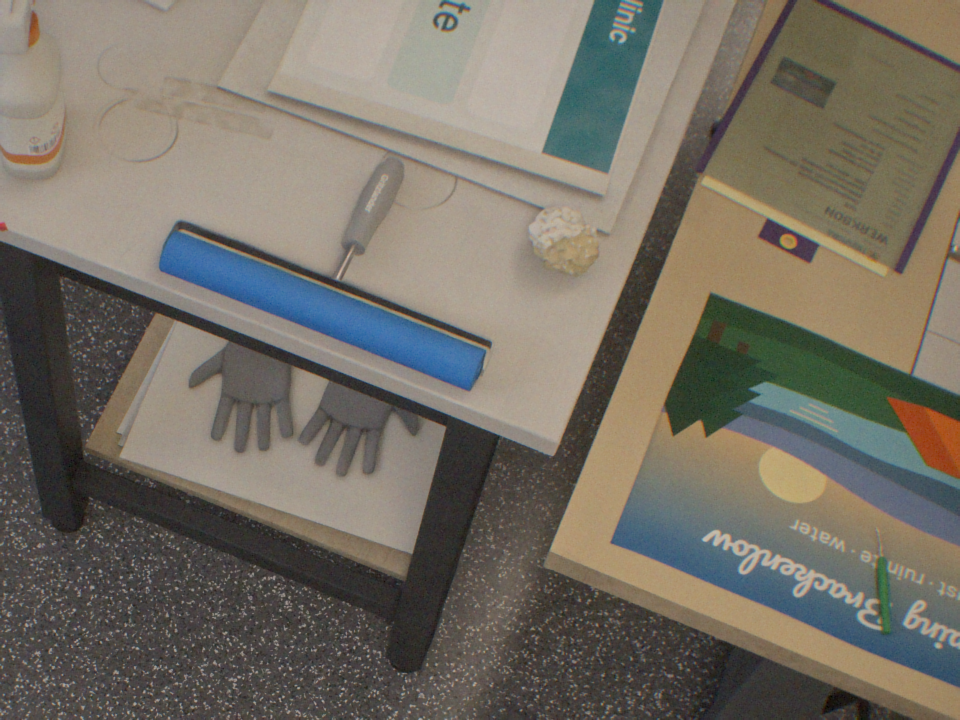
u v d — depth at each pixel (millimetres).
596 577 1750
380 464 2418
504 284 1728
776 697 1995
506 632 2566
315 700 2523
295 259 1730
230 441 2423
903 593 1737
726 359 1820
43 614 2555
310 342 1700
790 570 1742
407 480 2411
